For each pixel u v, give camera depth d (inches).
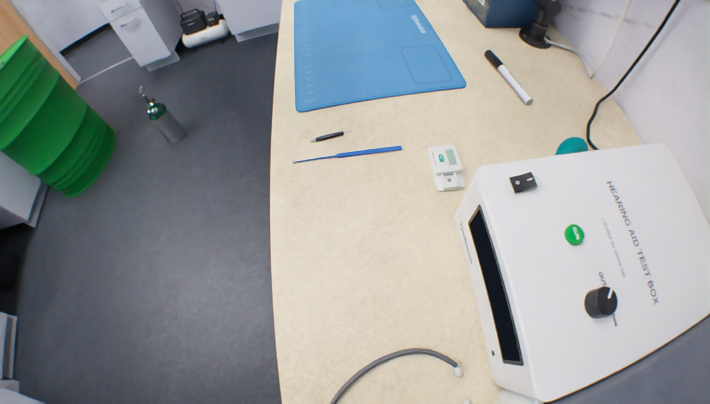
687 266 7.09
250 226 47.06
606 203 8.62
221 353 38.10
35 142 39.02
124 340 39.11
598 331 6.84
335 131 15.90
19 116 33.61
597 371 6.31
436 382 10.11
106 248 47.44
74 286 44.06
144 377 36.29
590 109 15.55
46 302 42.59
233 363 37.39
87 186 54.89
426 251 12.55
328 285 12.24
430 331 11.04
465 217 11.27
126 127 62.95
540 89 16.47
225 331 39.59
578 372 6.42
